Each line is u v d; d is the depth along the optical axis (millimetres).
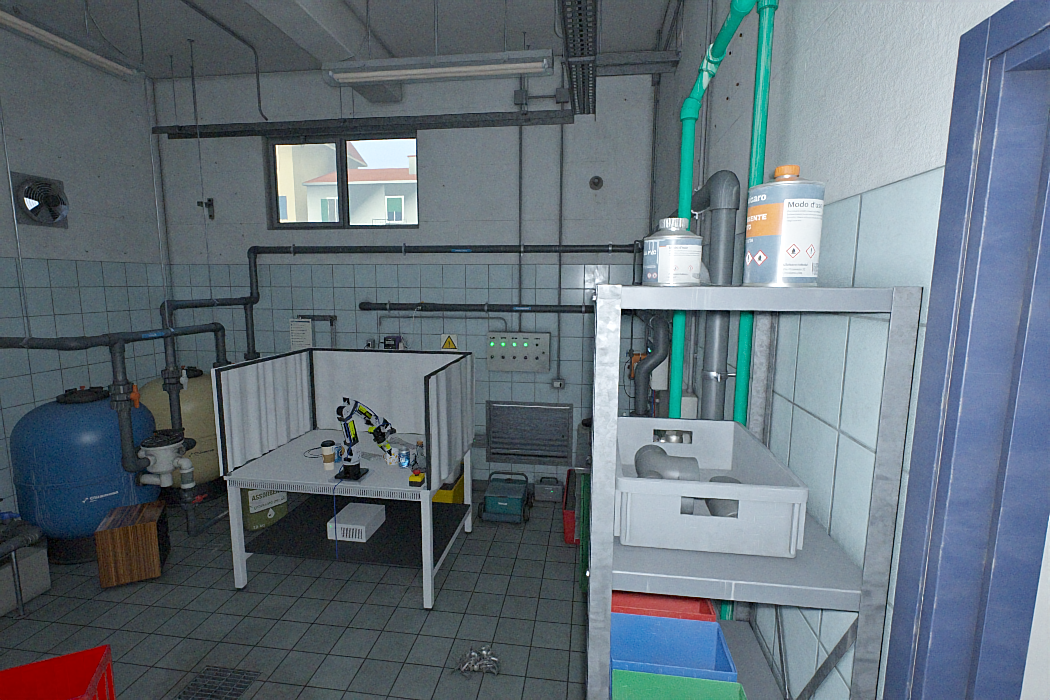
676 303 695
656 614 1144
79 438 3134
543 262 4116
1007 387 573
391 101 4094
